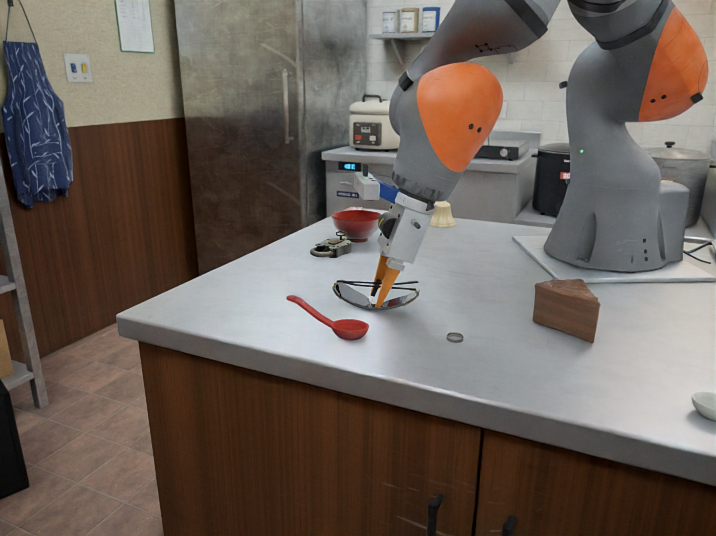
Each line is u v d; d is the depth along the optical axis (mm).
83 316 2727
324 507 848
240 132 2898
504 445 688
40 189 2368
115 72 2701
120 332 914
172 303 953
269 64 2716
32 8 2290
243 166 2951
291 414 821
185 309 928
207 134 2989
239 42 2750
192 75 2921
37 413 2130
